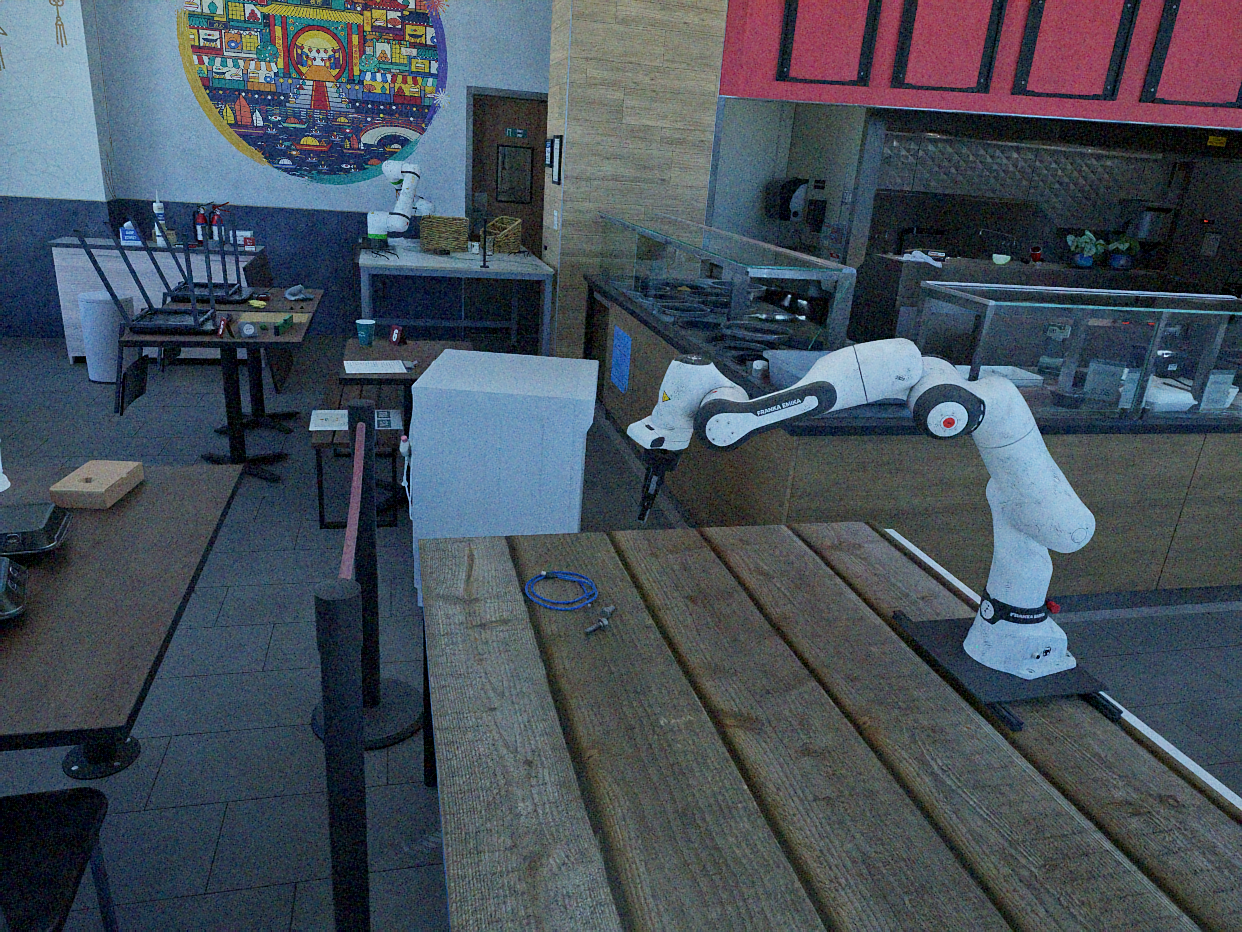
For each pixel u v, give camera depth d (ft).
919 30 18.273
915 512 10.533
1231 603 12.606
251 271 18.392
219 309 14.869
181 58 21.616
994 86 18.258
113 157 21.971
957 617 6.511
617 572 6.792
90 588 5.829
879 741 5.014
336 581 4.509
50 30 19.855
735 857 4.092
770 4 18.813
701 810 4.372
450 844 4.036
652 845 4.125
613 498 14.655
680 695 5.296
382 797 7.625
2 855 3.993
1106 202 30.236
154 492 7.401
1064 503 5.150
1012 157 28.750
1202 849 4.377
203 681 9.012
